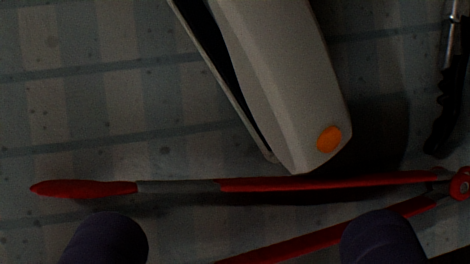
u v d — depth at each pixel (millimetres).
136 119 304
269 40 244
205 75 309
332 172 319
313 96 257
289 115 258
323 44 253
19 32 297
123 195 303
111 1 303
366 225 91
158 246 305
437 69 325
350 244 91
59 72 299
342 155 320
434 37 329
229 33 253
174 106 307
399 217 92
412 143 327
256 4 240
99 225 101
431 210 329
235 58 266
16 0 296
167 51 307
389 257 80
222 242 310
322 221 318
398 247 82
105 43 302
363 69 322
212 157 309
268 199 314
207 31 301
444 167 330
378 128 323
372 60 323
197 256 308
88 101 301
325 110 262
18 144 296
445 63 318
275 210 314
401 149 326
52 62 299
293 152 271
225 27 253
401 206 310
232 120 311
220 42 302
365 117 322
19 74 296
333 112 265
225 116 311
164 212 306
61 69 299
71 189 274
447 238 331
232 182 290
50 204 298
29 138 297
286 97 254
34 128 297
